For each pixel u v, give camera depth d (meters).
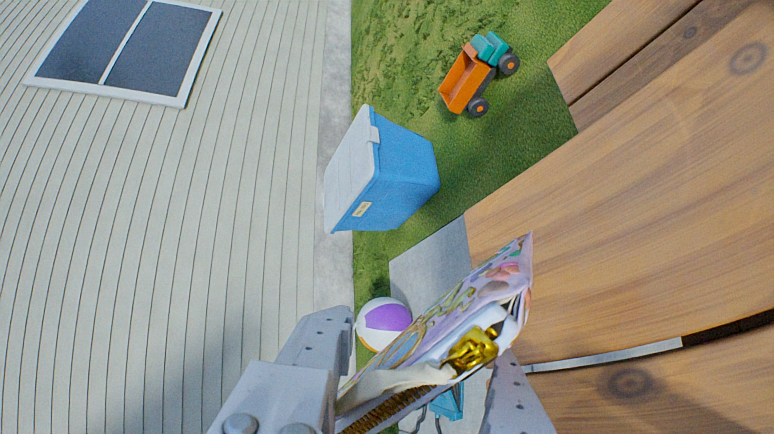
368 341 1.559
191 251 2.042
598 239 0.185
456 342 0.072
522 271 0.083
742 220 0.109
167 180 2.138
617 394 0.153
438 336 0.080
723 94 0.118
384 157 1.503
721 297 0.114
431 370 0.071
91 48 2.143
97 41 2.190
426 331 0.094
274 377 0.064
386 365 0.101
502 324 0.081
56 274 1.572
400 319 1.561
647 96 0.161
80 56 2.074
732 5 0.266
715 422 0.100
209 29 2.767
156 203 2.048
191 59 2.555
